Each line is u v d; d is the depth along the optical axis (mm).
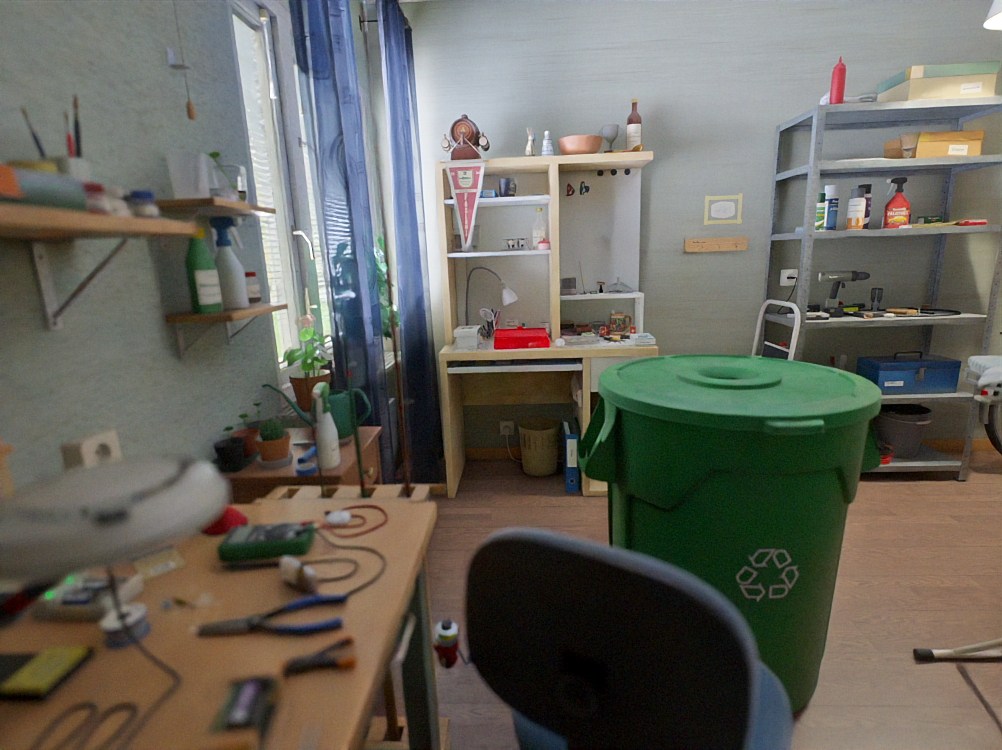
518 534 738
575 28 2657
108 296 1010
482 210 2845
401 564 823
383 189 2876
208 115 1346
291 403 1497
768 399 1225
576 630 653
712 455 1182
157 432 1134
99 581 781
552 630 672
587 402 2548
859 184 2762
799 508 1200
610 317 2871
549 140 2522
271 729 526
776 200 2783
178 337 1205
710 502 1226
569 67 2699
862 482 2707
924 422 2664
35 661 622
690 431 1195
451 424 2649
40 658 627
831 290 2635
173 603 748
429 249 2938
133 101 1088
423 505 1016
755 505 1196
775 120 2711
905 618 1722
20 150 841
